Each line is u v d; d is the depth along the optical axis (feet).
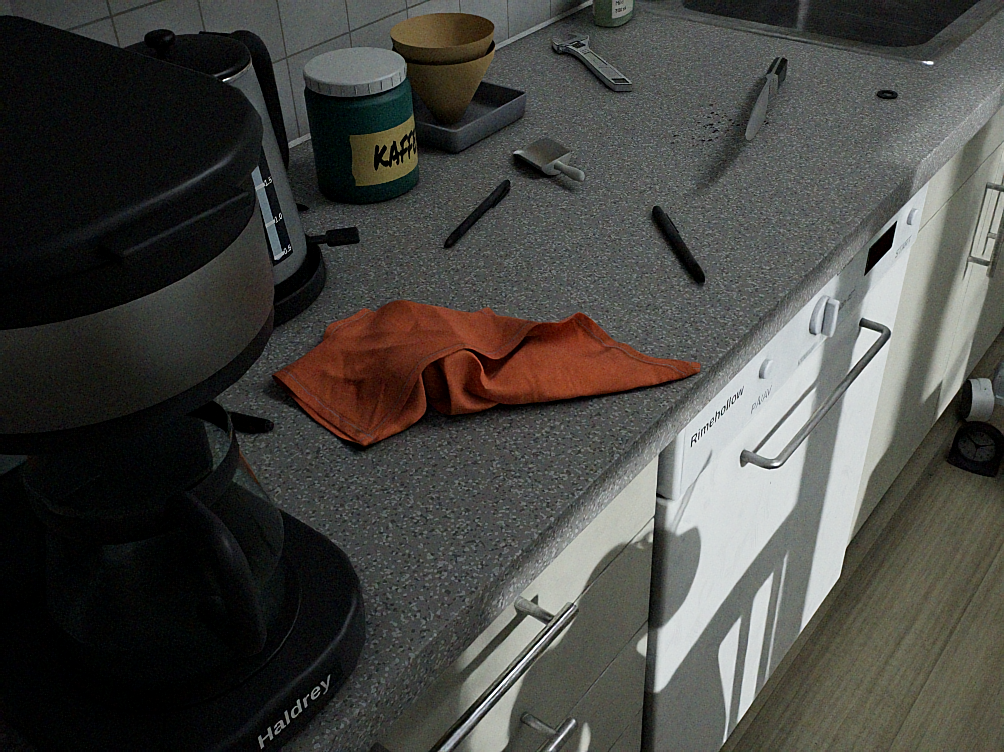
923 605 5.962
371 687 2.029
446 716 2.582
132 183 1.323
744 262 3.247
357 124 3.477
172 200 1.315
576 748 3.393
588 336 2.920
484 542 2.328
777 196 3.586
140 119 1.487
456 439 2.616
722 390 3.184
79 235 1.234
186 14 3.502
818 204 3.529
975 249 5.633
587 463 2.526
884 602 5.989
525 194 3.669
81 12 3.213
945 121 4.022
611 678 3.430
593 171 3.794
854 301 3.978
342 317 3.081
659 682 3.739
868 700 5.473
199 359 1.446
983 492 6.675
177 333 1.401
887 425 5.417
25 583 2.023
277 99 3.268
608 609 3.198
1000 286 6.612
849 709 5.433
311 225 3.543
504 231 3.461
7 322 1.290
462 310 3.088
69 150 1.410
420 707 2.460
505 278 3.223
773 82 4.032
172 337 1.397
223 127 1.454
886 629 5.836
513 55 4.773
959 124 3.995
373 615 2.173
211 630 1.779
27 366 1.325
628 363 2.825
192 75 1.619
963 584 6.076
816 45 4.727
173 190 1.316
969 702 5.444
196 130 1.449
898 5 6.019
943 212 4.800
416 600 2.201
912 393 5.633
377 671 2.059
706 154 3.871
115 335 1.343
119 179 1.333
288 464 2.563
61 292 1.285
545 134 4.068
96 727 1.819
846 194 3.579
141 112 1.507
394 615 2.171
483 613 2.261
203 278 1.404
